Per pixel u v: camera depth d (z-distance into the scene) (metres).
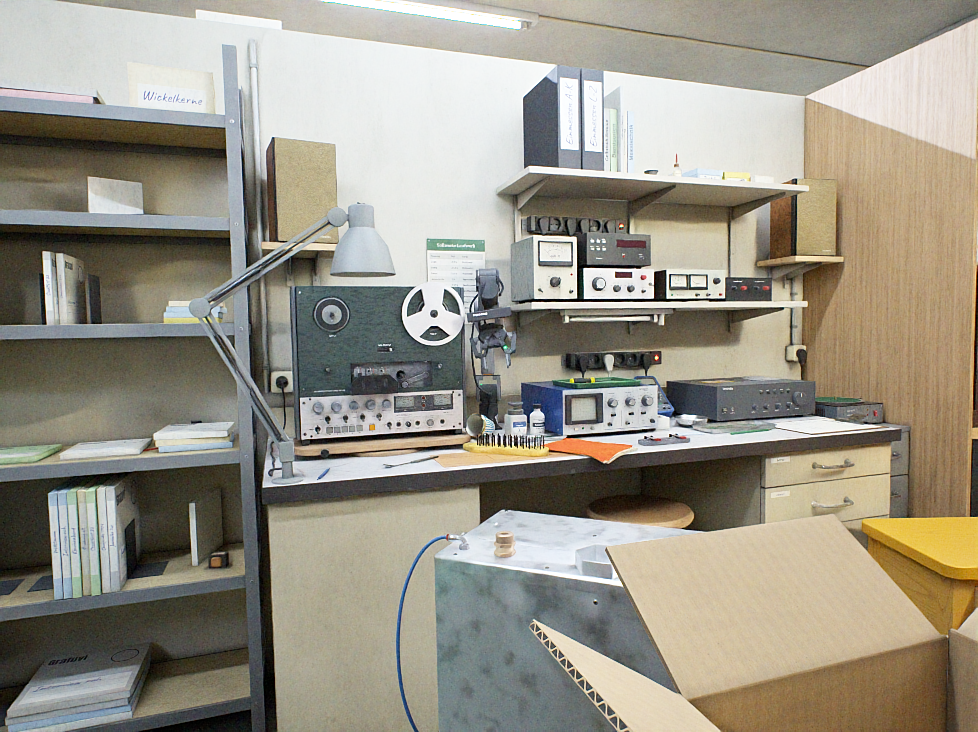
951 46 2.081
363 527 1.476
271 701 1.943
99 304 1.791
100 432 1.883
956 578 1.544
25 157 1.788
